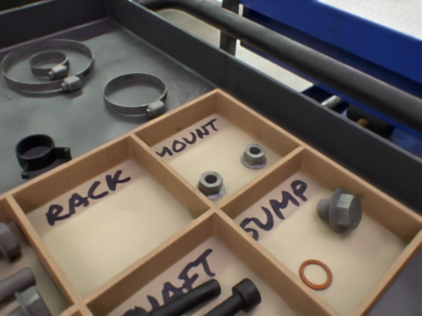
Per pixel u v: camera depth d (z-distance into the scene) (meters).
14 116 0.369
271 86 0.356
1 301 0.223
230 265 0.252
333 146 0.329
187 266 0.251
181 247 0.247
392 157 0.291
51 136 0.349
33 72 0.422
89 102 0.389
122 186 0.300
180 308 0.220
